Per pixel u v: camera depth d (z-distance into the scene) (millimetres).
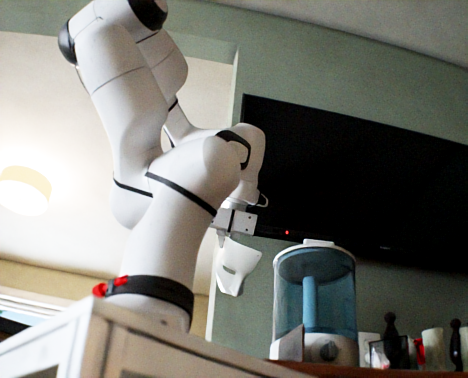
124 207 834
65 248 4061
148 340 434
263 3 2113
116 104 770
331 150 1602
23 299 4183
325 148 1602
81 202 3484
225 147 773
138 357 419
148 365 423
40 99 2669
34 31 1959
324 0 2072
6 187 3047
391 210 1514
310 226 1420
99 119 2785
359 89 1977
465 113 2060
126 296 652
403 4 2038
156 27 864
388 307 1444
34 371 452
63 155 3067
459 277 1556
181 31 1961
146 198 804
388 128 1723
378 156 1633
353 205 1494
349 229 1442
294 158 1551
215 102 2633
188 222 745
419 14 2069
